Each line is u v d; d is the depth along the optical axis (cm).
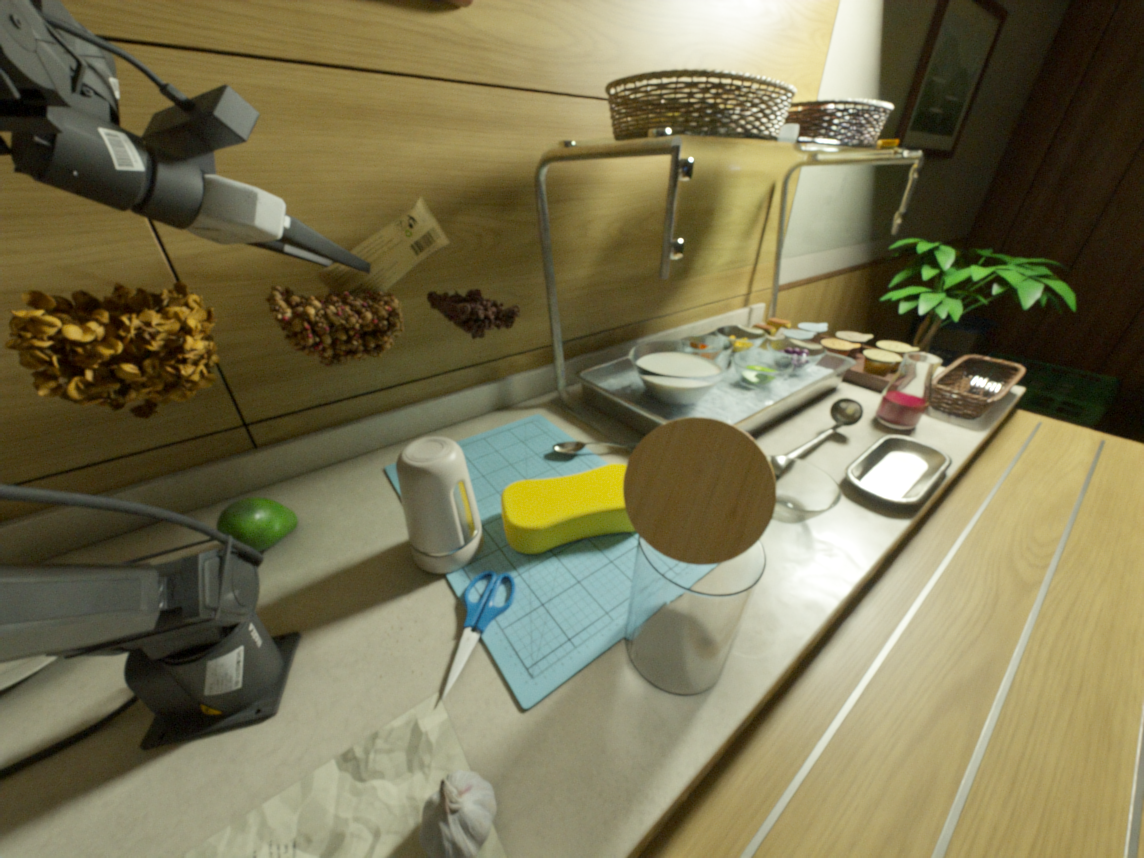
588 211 81.5
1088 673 44.0
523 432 77.0
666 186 90.9
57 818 30.9
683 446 29.7
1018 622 49.1
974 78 160.5
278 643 41.9
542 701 37.5
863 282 177.1
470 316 54.2
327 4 48.9
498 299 77.4
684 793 32.8
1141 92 185.5
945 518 64.1
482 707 37.1
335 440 67.8
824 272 151.9
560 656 40.7
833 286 161.1
